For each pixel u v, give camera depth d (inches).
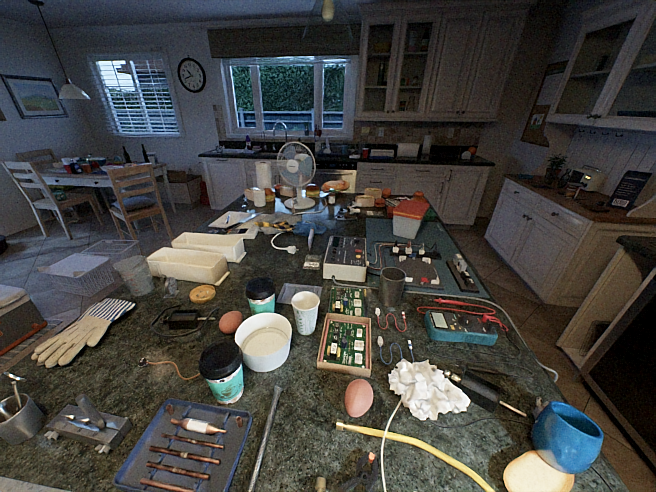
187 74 141.83
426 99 119.36
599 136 84.63
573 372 64.30
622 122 67.19
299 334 29.40
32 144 138.45
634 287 55.09
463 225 137.10
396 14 115.32
